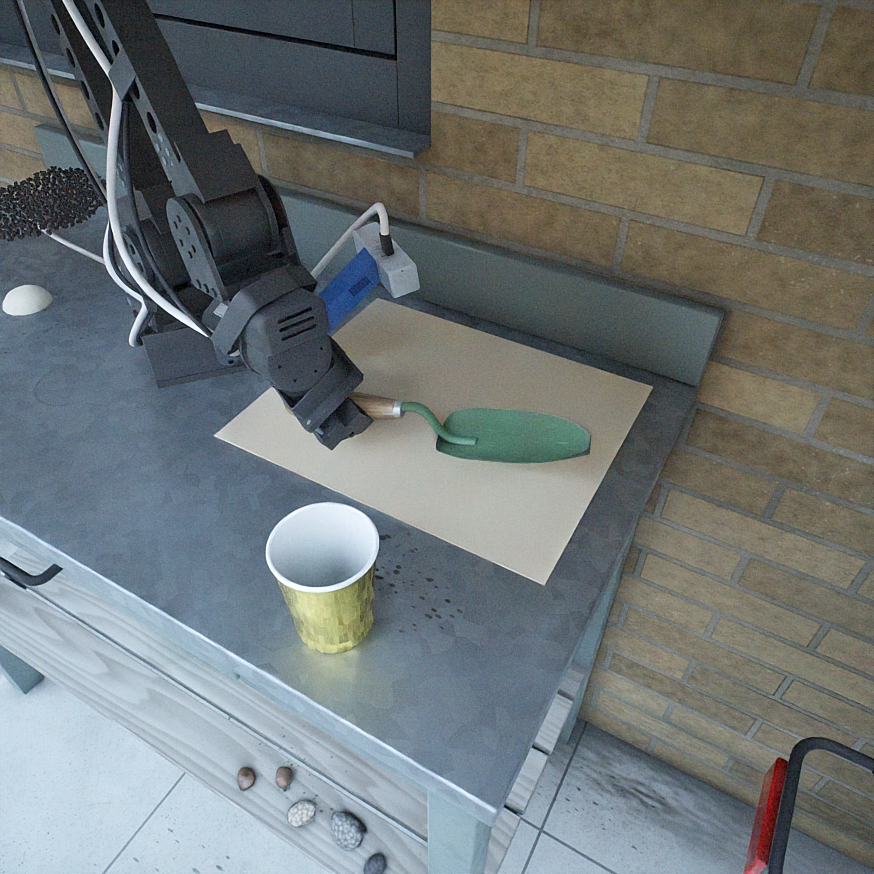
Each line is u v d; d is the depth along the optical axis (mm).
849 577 839
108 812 1226
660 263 723
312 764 1015
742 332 723
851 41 539
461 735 481
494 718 490
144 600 559
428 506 631
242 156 534
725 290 705
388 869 917
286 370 542
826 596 873
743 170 631
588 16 620
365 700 499
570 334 802
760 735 1105
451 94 727
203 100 868
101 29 526
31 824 1212
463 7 669
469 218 806
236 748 1030
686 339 733
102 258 944
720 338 739
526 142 718
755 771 1169
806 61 561
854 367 687
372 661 522
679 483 884
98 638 1161
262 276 545
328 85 812
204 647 545
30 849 1183
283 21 796
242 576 577
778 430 769
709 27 580
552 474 661
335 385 626
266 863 1170
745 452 807
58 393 748
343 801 977
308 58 804
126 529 612
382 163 821
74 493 643
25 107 1092
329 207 876
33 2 970
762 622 956
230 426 707
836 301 658
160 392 750
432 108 747
